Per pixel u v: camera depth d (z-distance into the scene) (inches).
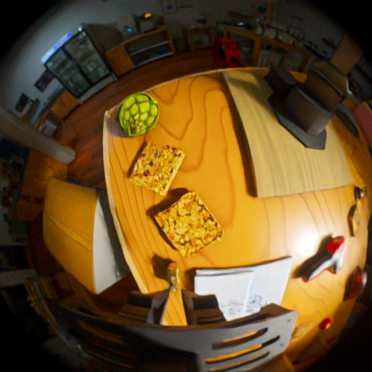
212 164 8.71
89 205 18.42
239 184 8.12
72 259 16.32
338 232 5.17
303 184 6.75
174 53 85.02
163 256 7.62
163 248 7.77
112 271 21.78
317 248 5.60
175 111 10.40
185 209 7.40
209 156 8.88
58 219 19.19
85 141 65.90
